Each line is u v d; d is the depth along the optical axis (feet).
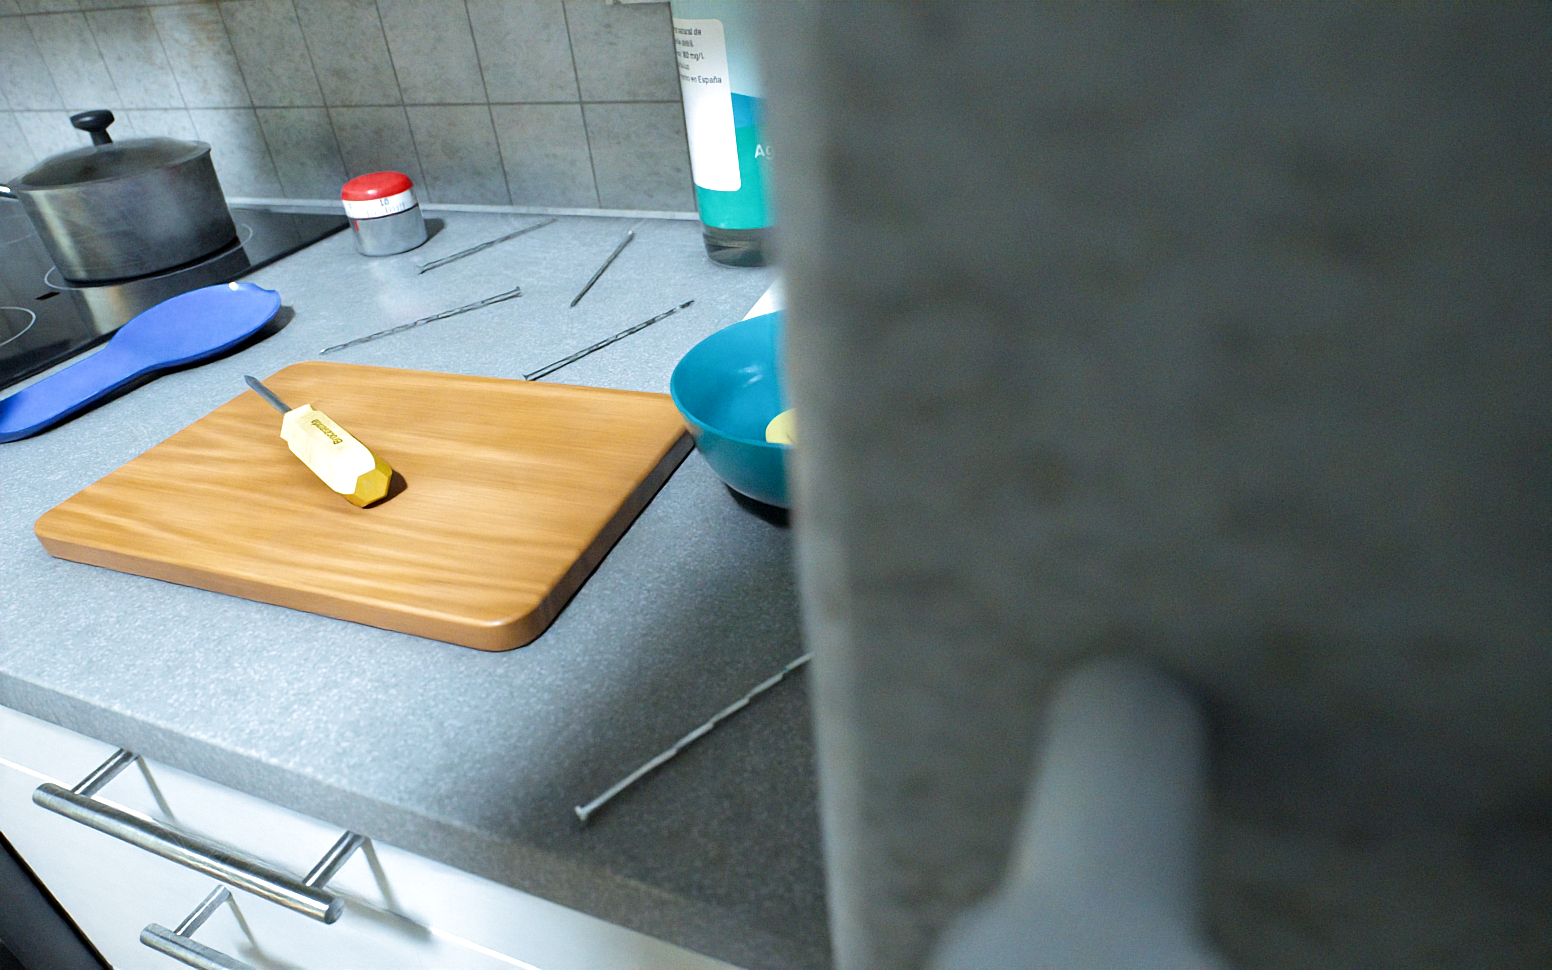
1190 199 0.268
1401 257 0.255
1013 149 0.279
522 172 2.989
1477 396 0.266
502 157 2.988
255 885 1.412
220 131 3.379
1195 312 0.284
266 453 1.729
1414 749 0.333
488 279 2.564
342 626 1.382
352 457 1.515
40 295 2.749
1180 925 0.281
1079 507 0.334
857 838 0.487
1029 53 0.264
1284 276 0.269
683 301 2.306
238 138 3.364
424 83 2.952
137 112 3.486
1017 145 0.278
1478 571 0.292
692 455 1.698
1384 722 0.332
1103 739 0.330
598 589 1.402
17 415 2.044
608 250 2.673
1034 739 0.400
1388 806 0.350
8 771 2.047
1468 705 0.317
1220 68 0.248
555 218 2.953
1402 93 0.236
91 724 1.340
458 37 2.822
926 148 0.288
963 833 0.449
